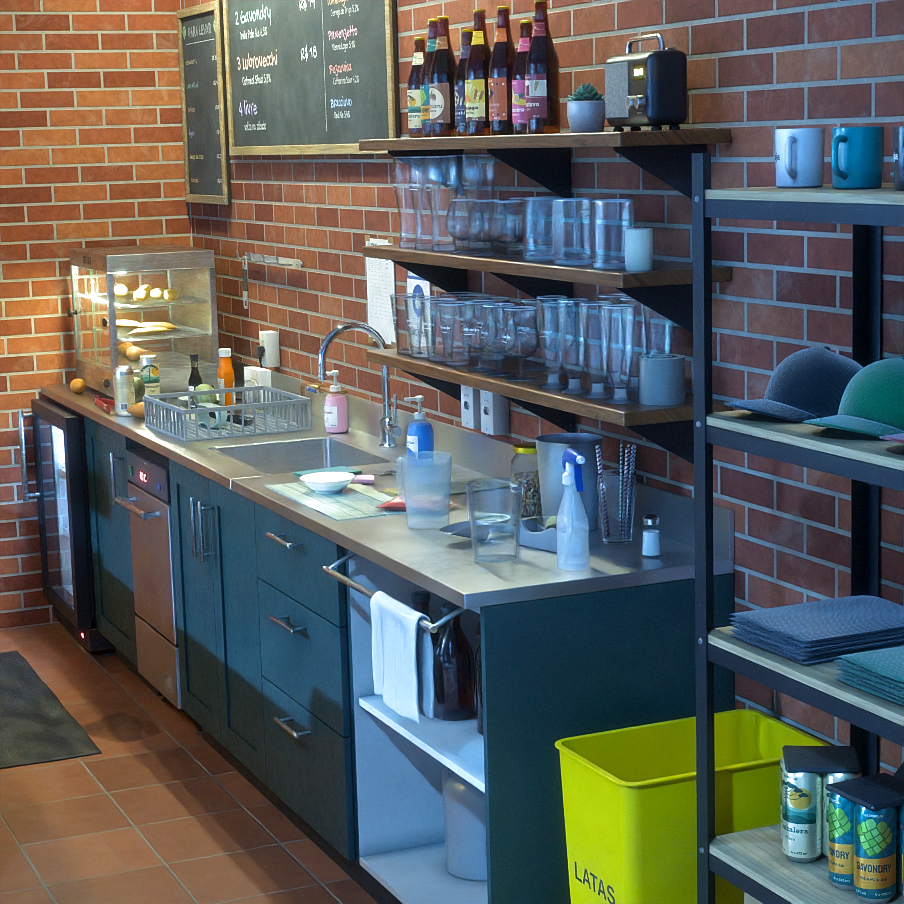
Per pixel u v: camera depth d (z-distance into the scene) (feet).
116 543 20.854
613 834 11.417
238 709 17.148
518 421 15.693
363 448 17.884
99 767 18.191
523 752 12.358
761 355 12.298
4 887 15.290
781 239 11.973
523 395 13.652
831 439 9.787
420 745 13.409
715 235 12.676
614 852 11.436
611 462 14.286
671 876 11.425
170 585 18.759
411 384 17.720
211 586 17.497
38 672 21.564
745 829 11.585
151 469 19.025
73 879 15.417
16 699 20.469
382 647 13.004
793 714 12.330
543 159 14.341
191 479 17.793
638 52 12.538
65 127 23.030
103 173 23.287
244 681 16.901
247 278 21.932
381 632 12.995
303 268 20.156
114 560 21.011
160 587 19.120
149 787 17.582
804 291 11.795
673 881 11.438
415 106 15.956
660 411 12.427
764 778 11.576
